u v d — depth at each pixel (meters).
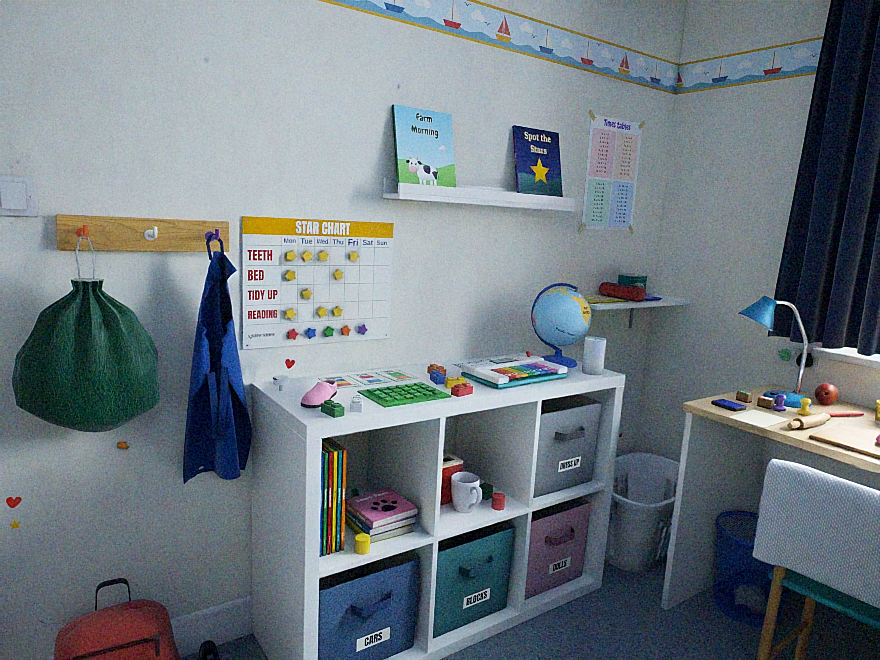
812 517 1.420
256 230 1.627
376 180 1.809
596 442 2.057
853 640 1.947
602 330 2.518
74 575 1.529
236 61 1.529
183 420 1.614
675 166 2.535
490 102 1.993
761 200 2.255
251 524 1.778
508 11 1.968
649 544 2.224
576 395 2.126
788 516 1.460
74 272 1.412
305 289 1.736
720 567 2.166
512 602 1.958
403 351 1.973
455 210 1.990
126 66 1.397
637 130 2.419
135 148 1.437
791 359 2.192
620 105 2.340
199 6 1.460
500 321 2.189
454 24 1.864
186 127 1.491
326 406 1.462
